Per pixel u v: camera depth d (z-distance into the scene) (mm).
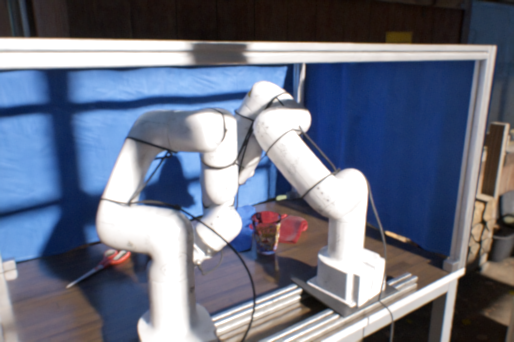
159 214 650
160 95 1274
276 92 919
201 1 1571
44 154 1121
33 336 842
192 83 1342
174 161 1349
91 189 1231
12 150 1085
